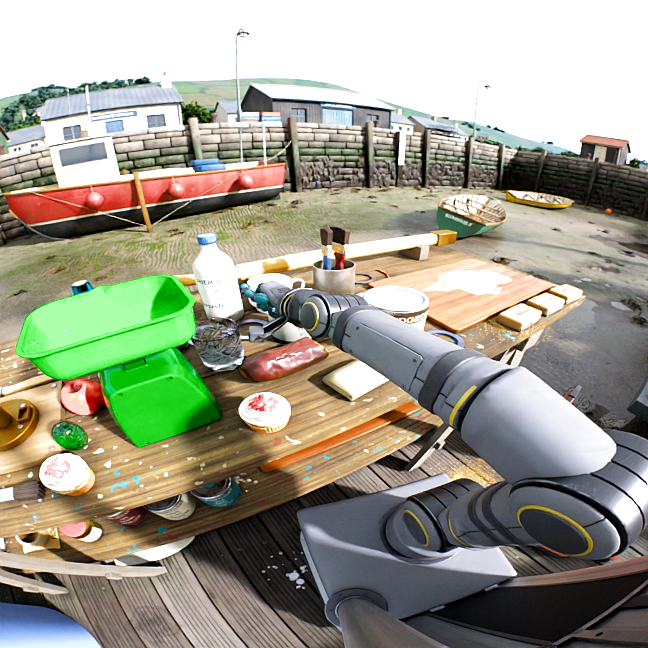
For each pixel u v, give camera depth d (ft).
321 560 1.246
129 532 1.956
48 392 1.412
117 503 0.944
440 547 0.911
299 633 1.605
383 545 1.318
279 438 1.298
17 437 1.055
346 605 0.831
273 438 1.298
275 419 1.271
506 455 0.529
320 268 2.526
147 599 1.781
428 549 1.067
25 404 1.245
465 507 0.806
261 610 1.846
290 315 1.317
